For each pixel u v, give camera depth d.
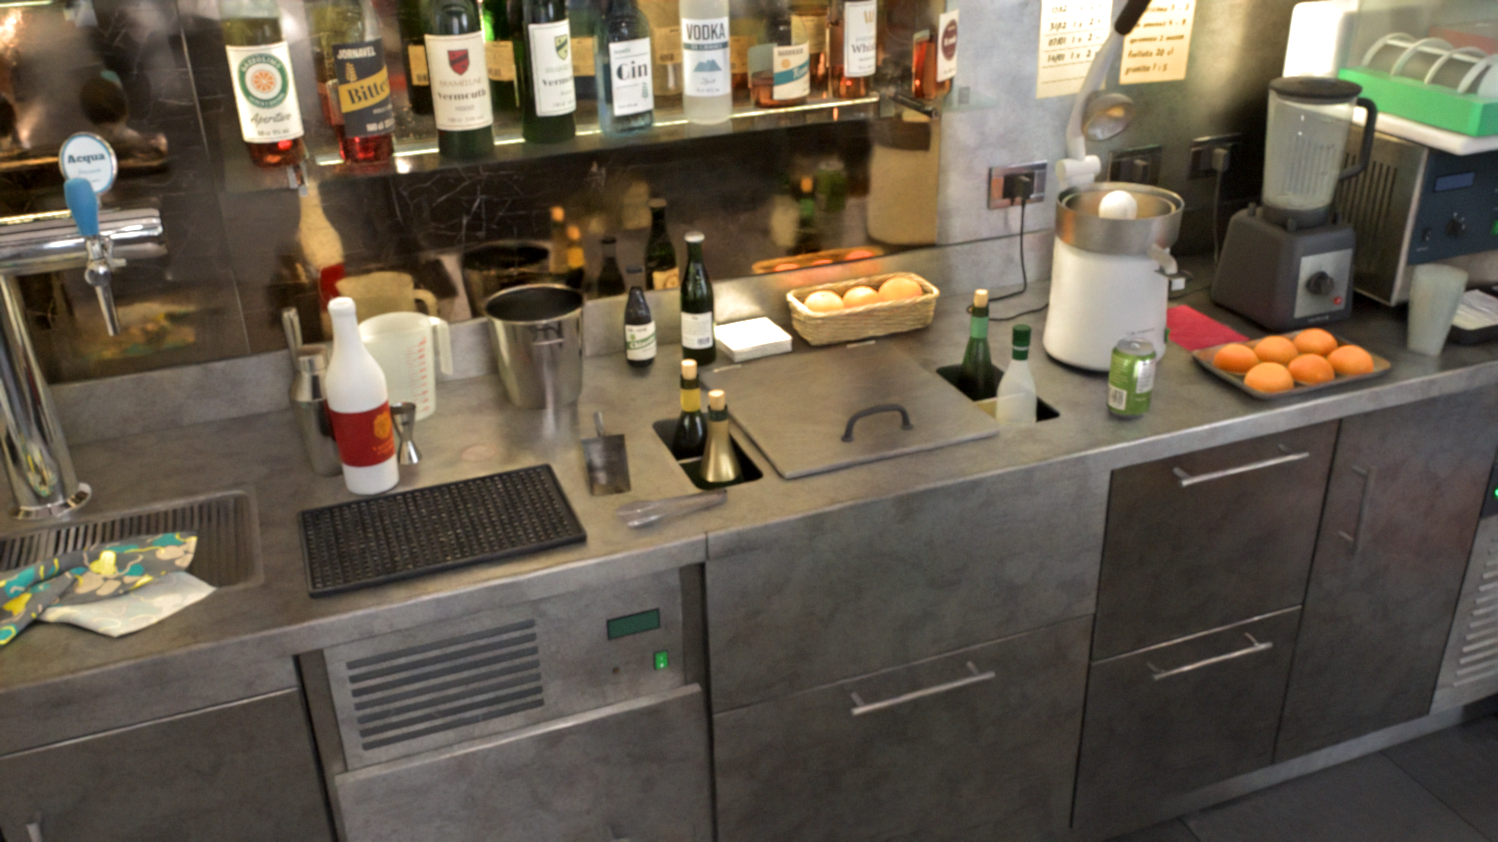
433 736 1.756
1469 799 2.553
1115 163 2.526
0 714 1.498
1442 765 2.640
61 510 1.839
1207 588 2.183
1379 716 2.513
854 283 2.403
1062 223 2.126
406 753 1.751
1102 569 2.076
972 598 1.999
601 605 1.766
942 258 2.469
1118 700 2.219
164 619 1.607
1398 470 2.234
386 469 1.867
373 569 1.691
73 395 2.005
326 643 1.610
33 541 1.788
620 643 1.803
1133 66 2.458
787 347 2.289
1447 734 2.723
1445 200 2.280
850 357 2.234
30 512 1.830
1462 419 2.239
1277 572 2.230
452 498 1.851
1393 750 2.683
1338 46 2.367
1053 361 2.228
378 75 1.830
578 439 2.012
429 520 1.798
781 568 1.842
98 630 1.576
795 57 2.062
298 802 1.715
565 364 2.083
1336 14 2.353
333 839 1.784
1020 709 2.141
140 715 1.583
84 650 1.553
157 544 1.770
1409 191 2.263
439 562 1.690
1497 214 2.341
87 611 1.618
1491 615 2.508
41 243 1.696
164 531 1.880
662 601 1.799
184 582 1.673
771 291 2.366
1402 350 2.232
